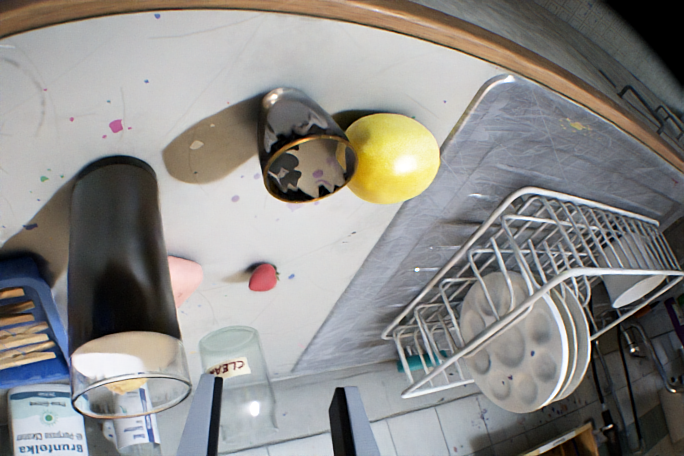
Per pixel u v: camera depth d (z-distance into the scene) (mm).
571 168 339
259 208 315
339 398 97
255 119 231
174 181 262
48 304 293
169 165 247
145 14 141
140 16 141
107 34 144
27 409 458
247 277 405
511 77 218
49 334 381
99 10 129
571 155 316
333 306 517
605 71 527
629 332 936
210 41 169
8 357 379
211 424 86
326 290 473
